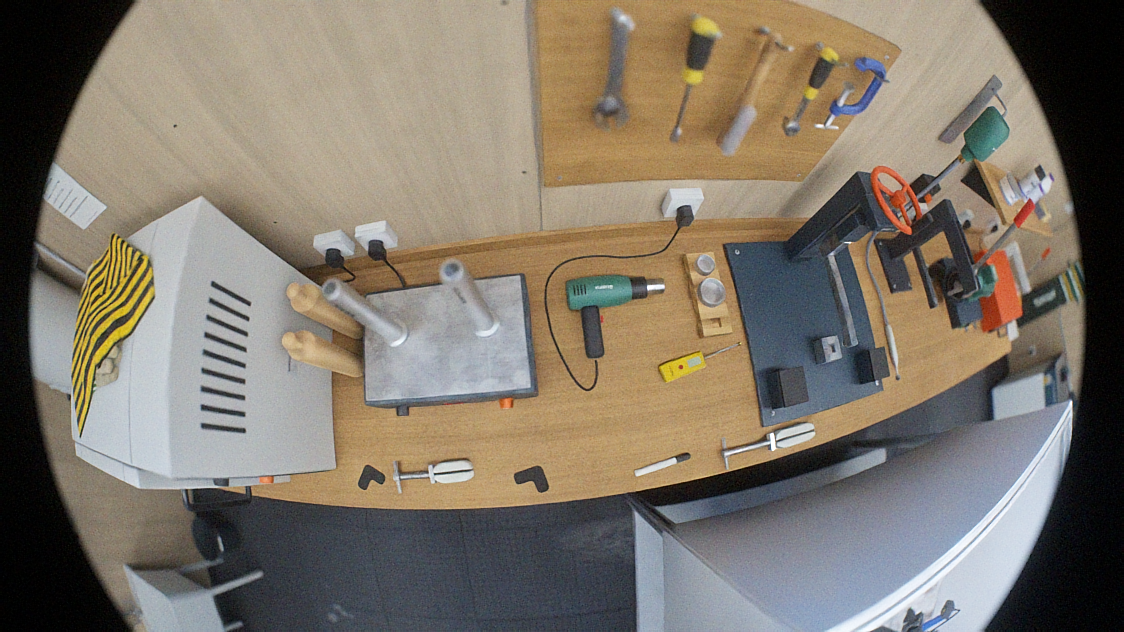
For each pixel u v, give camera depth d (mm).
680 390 905
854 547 460
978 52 239
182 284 401
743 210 947
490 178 736
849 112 482
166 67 241
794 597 379
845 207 702
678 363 904
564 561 1570
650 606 1299
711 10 367
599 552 1582
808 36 378
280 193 629
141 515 961
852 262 989
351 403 895
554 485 846
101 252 505
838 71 432
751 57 441
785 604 369
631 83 507
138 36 151
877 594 281
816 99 509
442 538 1595
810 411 867
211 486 506
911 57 355
